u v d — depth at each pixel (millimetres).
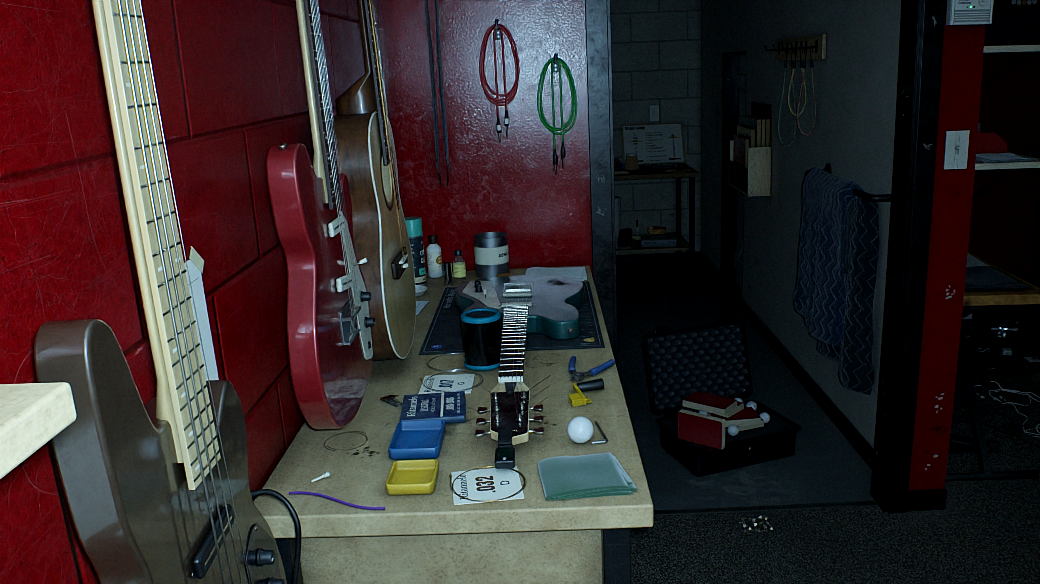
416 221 2339
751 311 4813
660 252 6360
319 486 1249
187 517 730
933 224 2518
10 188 684
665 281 5838
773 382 3942
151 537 664
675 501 2924
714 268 5824
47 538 713
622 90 6051
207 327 1086
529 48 2406
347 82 1960
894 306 2630
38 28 729
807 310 3308
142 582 656
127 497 631
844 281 2967
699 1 5878
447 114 2459
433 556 1241
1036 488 2854
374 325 1429
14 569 664
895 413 2676
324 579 1255
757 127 4259
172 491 705
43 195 732
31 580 686
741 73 5223
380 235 1559
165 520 689
